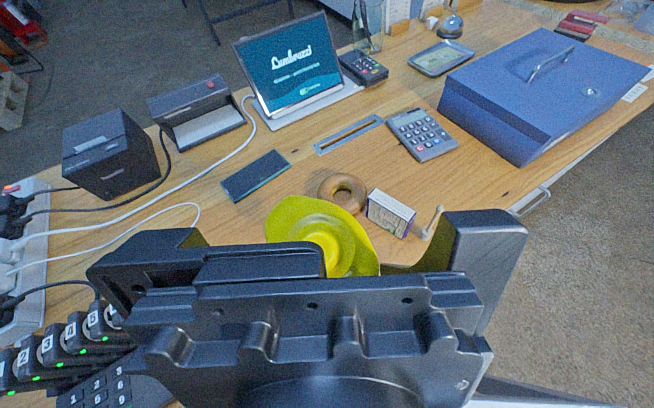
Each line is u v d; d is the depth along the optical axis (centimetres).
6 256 41.5
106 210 52.5
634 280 105.5
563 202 127.5
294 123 62.6
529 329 99.1
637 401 85.3
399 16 80.2
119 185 52.3
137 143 53.5
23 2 302.4
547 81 48.9
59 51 273.0
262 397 5.3
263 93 58.4
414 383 5.6
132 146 50.2
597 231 118.0
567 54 50.3
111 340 32.0
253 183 52.0
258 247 5.9
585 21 70.7
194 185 54.3
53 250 48.3
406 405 5.4
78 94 221.7
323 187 46.9
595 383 88.7
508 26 79.5
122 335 31.1
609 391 87.3
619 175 133.3
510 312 102.8
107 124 52.5
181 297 5.6
